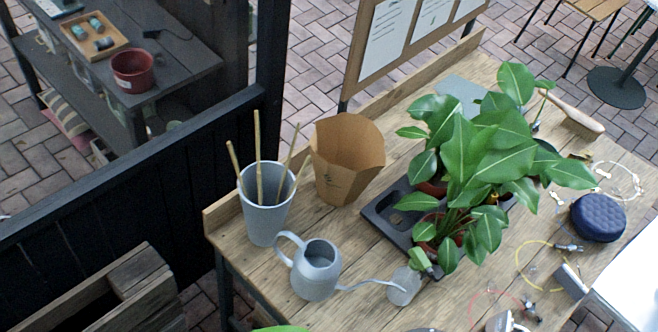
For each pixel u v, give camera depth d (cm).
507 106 154.1
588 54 375.5
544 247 176.6
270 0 148.2
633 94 353.0
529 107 216.3
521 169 143.2
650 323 183.2
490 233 139.6
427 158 158.1
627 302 186.9
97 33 184.3
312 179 180.5
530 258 173.3
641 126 338.0
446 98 142.7
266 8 151.5
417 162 157.0
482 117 150.7
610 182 197.8
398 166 188.9
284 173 147.7
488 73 225.5
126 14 192.8
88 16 186.7
